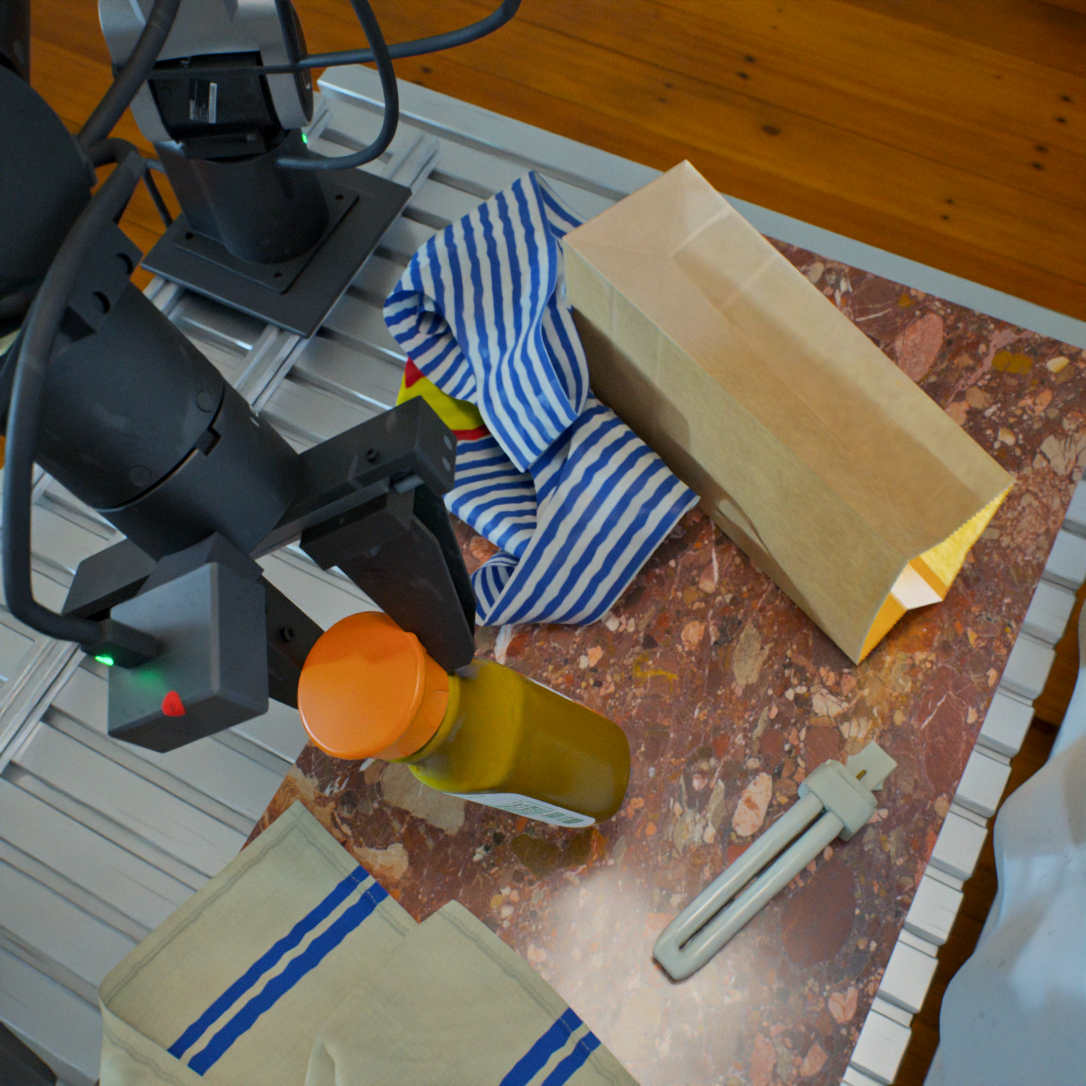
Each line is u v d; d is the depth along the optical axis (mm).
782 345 609
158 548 371
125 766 659
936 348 737
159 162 794
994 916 1161
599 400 727
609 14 1952
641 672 660
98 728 668
